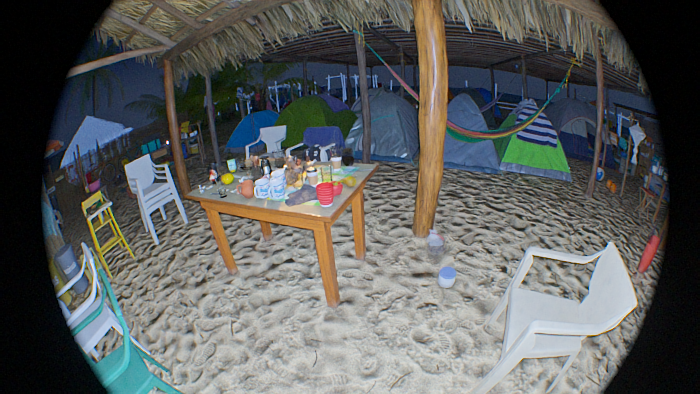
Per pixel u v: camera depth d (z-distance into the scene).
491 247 2.026
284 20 2.195
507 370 0.679
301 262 2.052
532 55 4.394
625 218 1.919
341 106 6.169
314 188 1.396
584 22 1.013
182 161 3.265
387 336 1.351
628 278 0.448
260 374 1.093
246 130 6.124
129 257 2.003
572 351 0.591
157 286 1.662
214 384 0.960
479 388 0.781
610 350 0.649
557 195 2.811
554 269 1.593
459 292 1.608
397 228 2.432
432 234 1.951
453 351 1.183
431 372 1.082
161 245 2.275
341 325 1.453
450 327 1.348
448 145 3.948
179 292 1.643
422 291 1.666
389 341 1.315
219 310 1.526
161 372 0.904
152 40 2.232
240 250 2.222
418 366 1.133
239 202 1.368
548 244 1.907
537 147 3.558
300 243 2.308
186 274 1.862
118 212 3.217
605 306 0.545
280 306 1.603
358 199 1.813
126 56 1.750
